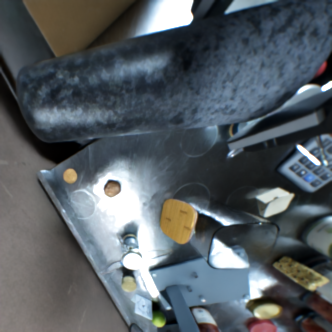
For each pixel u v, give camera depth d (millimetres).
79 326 316
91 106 63
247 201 337
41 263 280
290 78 62
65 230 407
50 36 233
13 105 391
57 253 337
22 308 214
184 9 249
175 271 442
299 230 346
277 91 65
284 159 292
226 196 339
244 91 64
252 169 308
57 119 65
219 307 493
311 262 362
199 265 419
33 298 237
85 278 414
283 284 416
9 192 270
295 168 283
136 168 344
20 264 238
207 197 347
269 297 443
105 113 65
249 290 429
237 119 79
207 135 295
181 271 439
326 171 279
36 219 312
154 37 56
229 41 55
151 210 383
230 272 413
